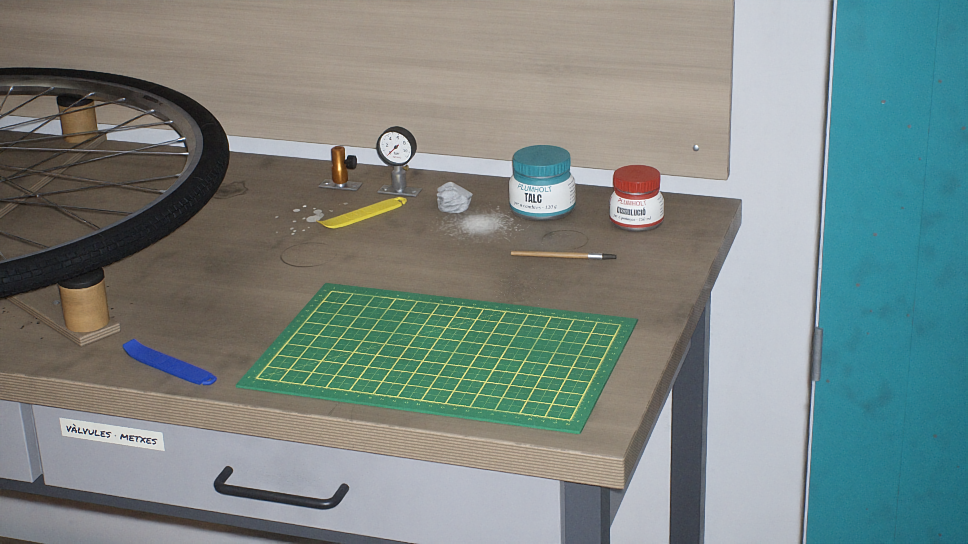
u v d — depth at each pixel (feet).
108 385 5.908
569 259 6.660
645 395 5.725
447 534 5.776
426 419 5.635
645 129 7.127
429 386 5.803
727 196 7.207
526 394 5.734
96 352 6.120
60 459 6.163
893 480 5.665
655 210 6.830
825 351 5.542
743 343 7.475
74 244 6.092
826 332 5.512
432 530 5.788
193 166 6.736
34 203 6.718
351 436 5.675
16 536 9.305
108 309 6.415
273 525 6.091
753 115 7.021
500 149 7.369
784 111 6.974
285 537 8.731
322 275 6.608
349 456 5.762
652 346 6.021
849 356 5.524
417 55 7.300
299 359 6.000
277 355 6.031
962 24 4.969
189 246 6.882
